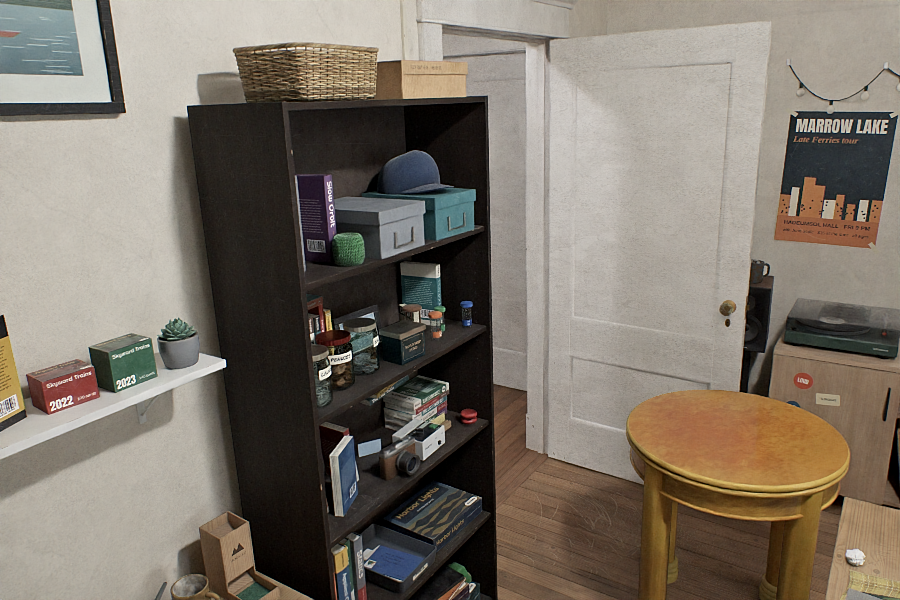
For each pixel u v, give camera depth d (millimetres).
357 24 1981
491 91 3974
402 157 1944
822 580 2611
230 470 1793
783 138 3194
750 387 3568
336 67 1507
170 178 1541
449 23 2312
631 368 3158
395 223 1716
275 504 1697
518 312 4253
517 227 4105
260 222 1466
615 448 3309
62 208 1351
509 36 2781
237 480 1817
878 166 3014
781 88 3147
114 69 1380
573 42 2933
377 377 1792
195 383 1667
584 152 3038
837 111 3049
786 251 3309
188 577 1591
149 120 1481
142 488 1580
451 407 2336
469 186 2074
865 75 2959
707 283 2865
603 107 2937
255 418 1653
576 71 2962
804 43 3053
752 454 2064
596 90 2937
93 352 1354
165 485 1631
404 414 2170
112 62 1374
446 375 2312
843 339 2869
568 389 3382
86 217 1393
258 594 1652
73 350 1405
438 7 2260
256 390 1623
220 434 1750
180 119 1543
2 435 1187
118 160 1435
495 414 4078
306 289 1481
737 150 2659
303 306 1463
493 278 4279
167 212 1545
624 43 2809
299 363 1512
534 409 3578
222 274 1583
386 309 2189
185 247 1596
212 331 1689
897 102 2921
